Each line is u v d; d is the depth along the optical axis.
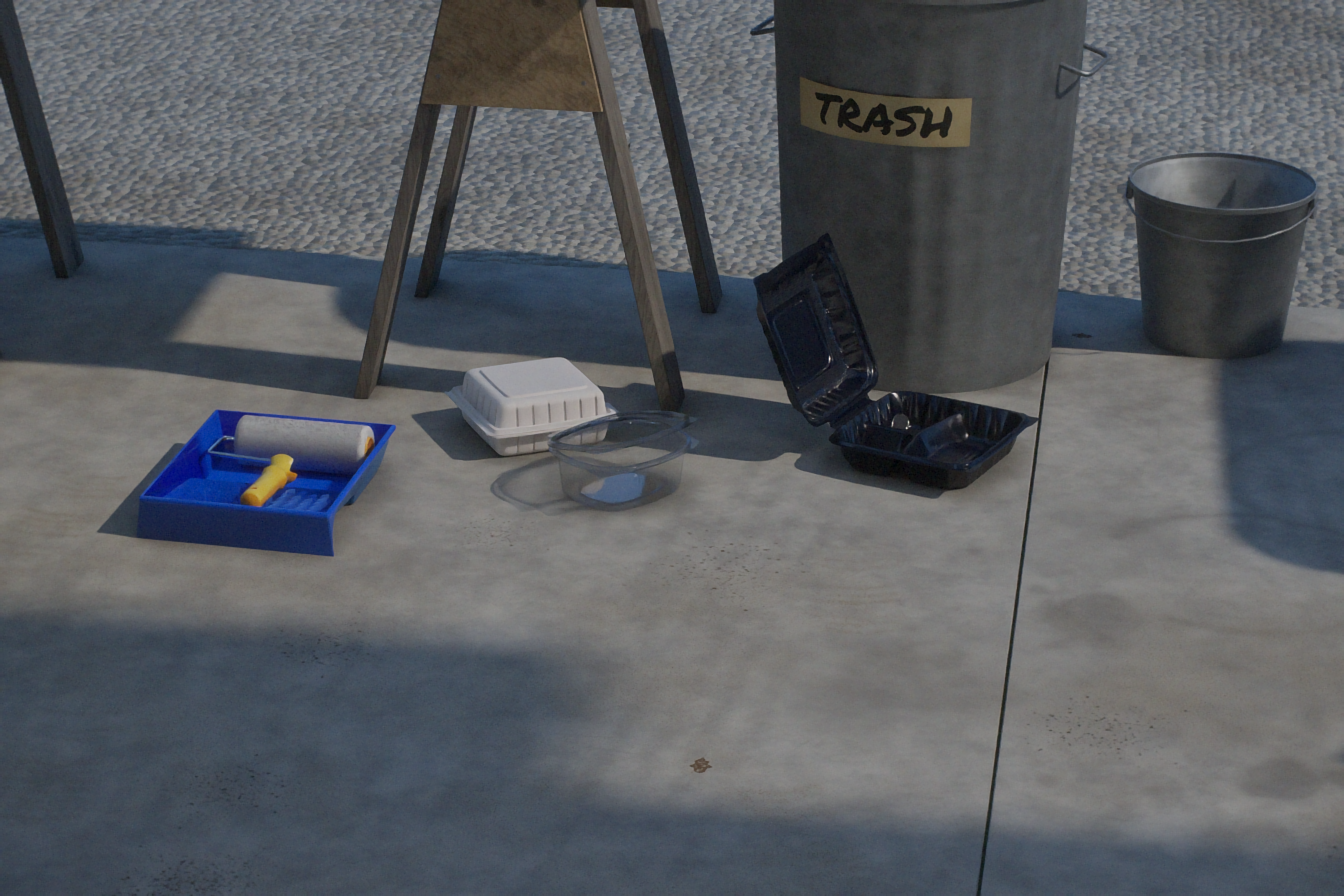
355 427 5.035
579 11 5.061
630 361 5.472
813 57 5.236
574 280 5.798
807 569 4.784
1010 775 4.254
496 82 5.111
